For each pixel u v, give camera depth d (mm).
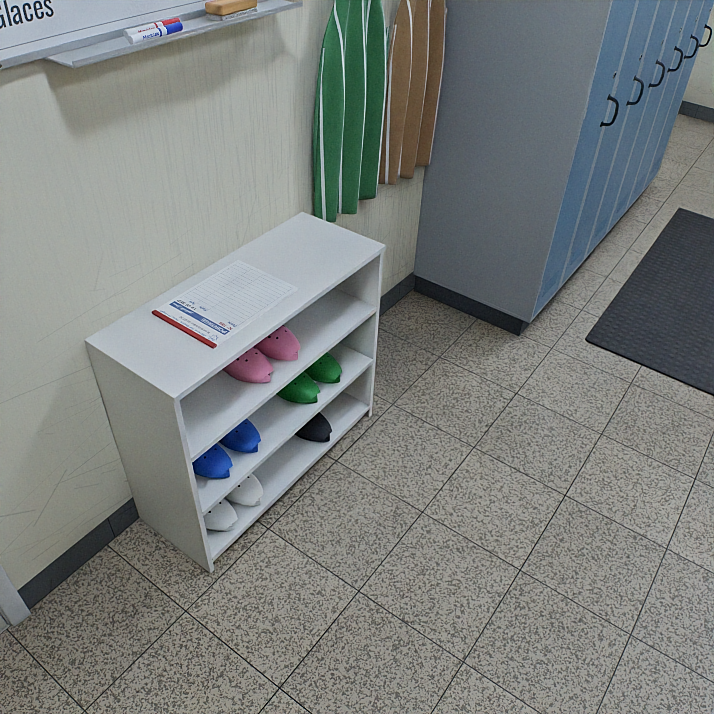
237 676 1571
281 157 1769
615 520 1962
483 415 2287
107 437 1661
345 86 1800
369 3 1722
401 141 2104
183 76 1386
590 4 1832
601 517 1970
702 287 2947
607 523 1953
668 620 1715
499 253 2478
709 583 1802
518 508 1987
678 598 1765
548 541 1899
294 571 1798
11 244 1219
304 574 1792
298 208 1931
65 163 1242
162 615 1683
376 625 1686
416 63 2020
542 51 1986
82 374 1504
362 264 1752
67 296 1378
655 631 1690
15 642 1605
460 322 2693
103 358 1448
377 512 1960
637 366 2519
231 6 1301
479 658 1626
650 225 3402
